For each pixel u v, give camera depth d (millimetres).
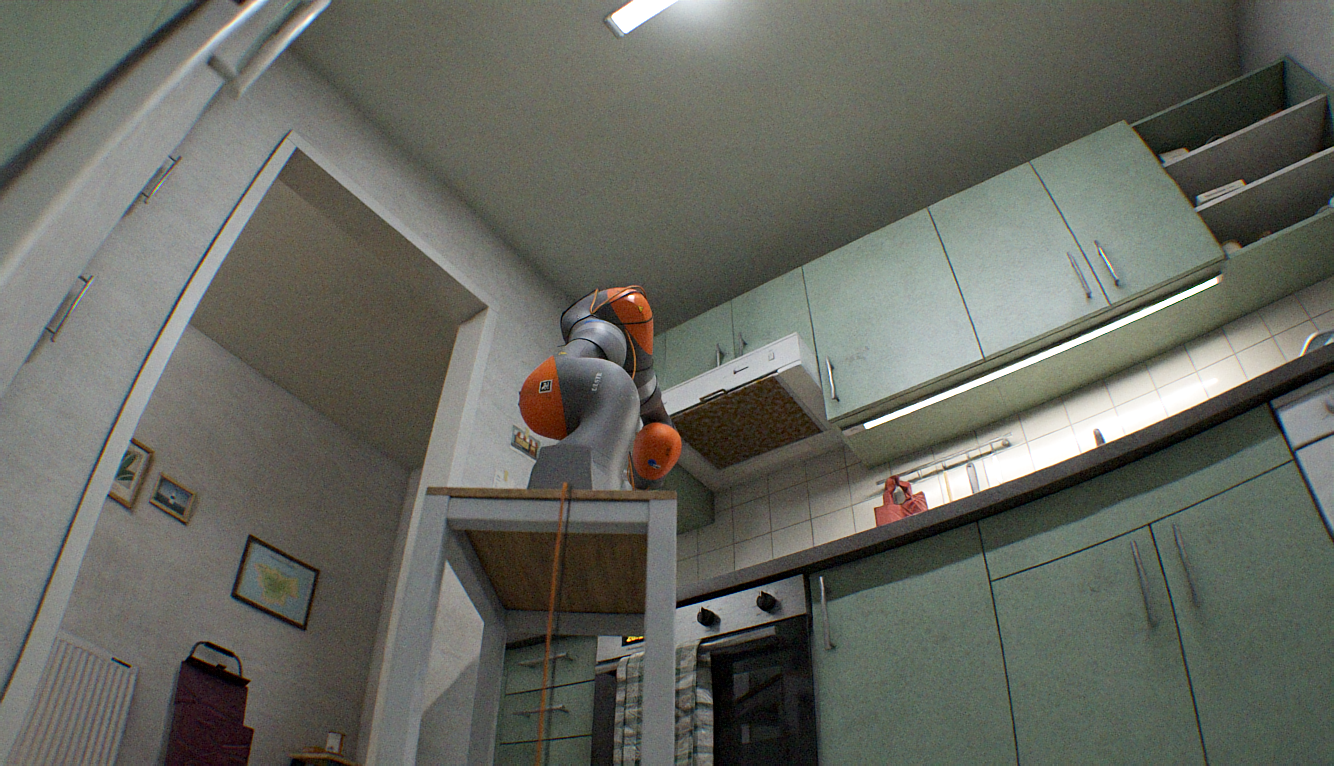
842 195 2655
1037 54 2095
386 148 2420
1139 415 1807
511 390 2566
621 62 2249
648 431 1933
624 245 2881
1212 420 1142
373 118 2391
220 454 3169
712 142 2495
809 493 2426
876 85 2275
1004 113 2306
